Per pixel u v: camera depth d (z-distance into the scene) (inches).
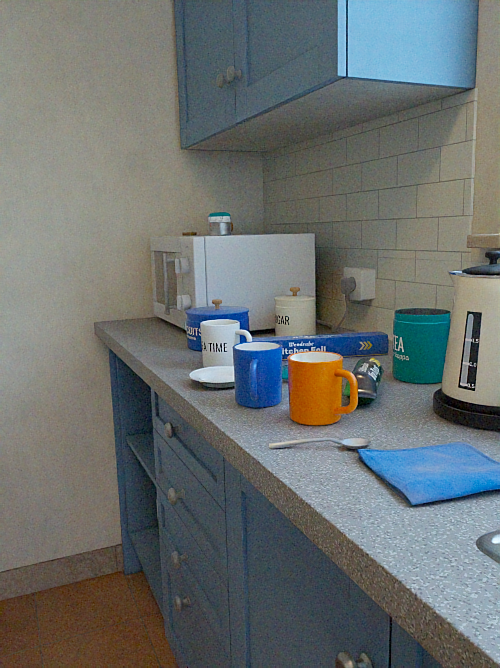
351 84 43.94
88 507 80.14
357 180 61.74
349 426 33.23
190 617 51.36
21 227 71.49
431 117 50.70
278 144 73.84
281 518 30.57
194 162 78.80
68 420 77.28
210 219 61.90
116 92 73.52
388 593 19.28
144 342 60.45
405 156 54.32
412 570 19.17
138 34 73.52
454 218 49.31
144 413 78.49
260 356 36.31
